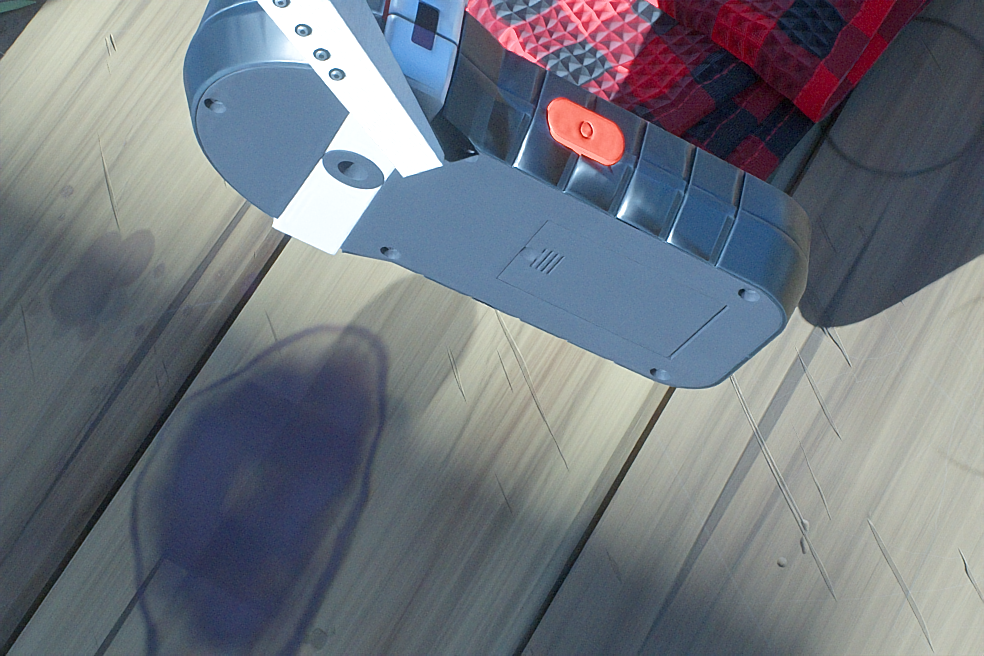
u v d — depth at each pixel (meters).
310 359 0.794
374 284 0.805
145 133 0.863
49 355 0.817
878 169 0.788
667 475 0.741
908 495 0.720
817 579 0.711
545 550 0.736
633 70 0.809
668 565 0.724
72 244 0.842
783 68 0.793
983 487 0.716
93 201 0.851
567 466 0.751
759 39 0.798
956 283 0.757
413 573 0.741
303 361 0.794
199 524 0.766
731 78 0.799
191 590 0.753
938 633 0.693
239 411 0.787
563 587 0.728
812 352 0.754
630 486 0.742
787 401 0.747
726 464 0.739
